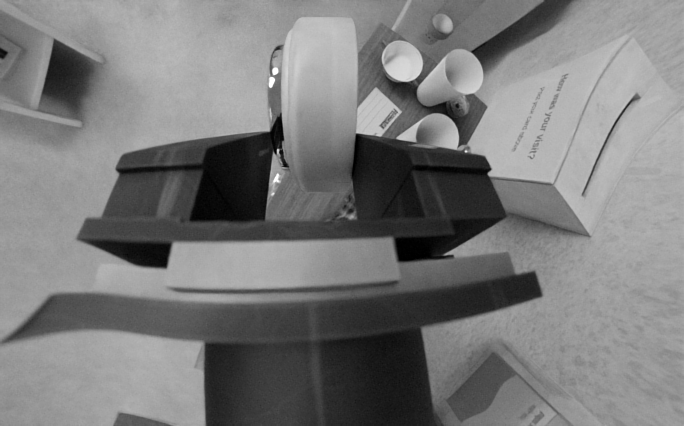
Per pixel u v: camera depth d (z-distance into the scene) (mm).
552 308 220
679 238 151
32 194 1056
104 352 1356
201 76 1084
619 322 154
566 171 184
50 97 963
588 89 171
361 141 103
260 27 1068
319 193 509
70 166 1051
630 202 185
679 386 129
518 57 541
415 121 500
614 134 186
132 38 958
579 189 192
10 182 1031
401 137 450
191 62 1056
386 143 69
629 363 142
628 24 279
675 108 188
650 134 192
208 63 1074
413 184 52
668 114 188
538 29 489
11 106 795
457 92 356
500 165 267
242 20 1043
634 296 154
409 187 54
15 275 1149
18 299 1186
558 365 177
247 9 1030
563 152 181
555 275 238
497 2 455
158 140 1123
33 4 890
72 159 1044
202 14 996
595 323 167
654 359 136
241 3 1016
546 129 213
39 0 888
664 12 253
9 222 1077
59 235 1126
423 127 437
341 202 519
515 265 306
